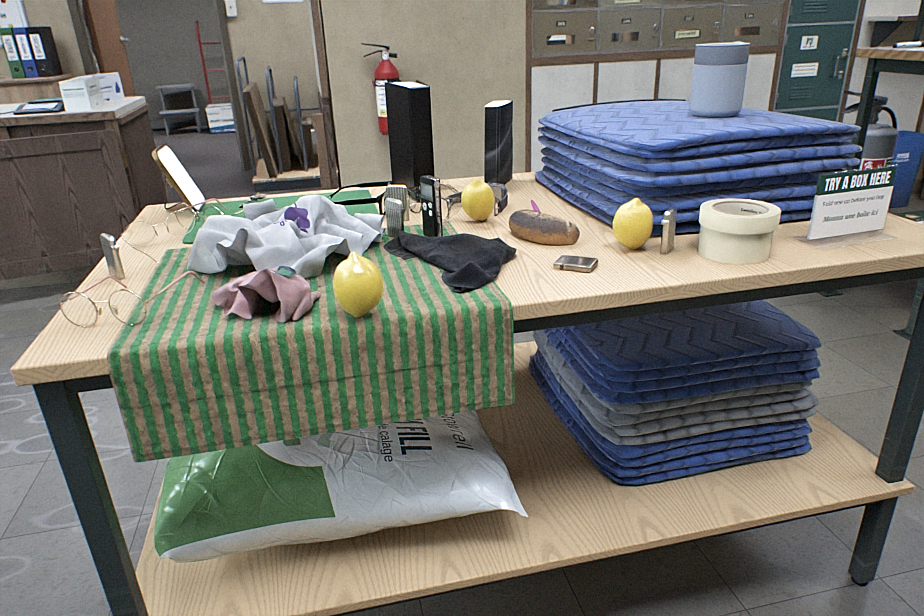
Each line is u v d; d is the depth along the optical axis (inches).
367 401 33.69
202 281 37.12
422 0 114.30
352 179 123.61
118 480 67.27
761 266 37.68
